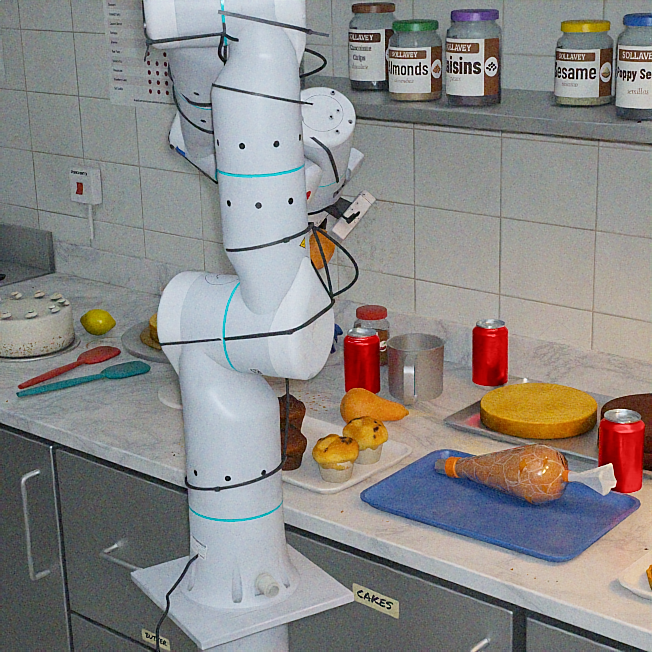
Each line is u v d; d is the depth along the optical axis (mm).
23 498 2403
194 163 1894
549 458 1935
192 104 1696
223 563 1712
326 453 2051
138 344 2403
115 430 2323
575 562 1807
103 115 3153
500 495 2013
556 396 2325
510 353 2526
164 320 1650
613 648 1682
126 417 2383
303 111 1856
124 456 2234
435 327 2629
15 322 2688
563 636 1727
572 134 2026
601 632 1678
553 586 1745
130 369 2602
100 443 2271
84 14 3109
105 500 2310
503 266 2512
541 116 2066
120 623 2371
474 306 2580
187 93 1684
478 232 2531
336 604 1739
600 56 2125
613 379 2393
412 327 2668
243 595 1714
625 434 1962
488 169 2481
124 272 3214
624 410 2011
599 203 2346
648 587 1729
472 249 2549
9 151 3426
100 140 3183
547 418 2229
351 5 2596
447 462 2072
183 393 1676
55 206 3358
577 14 2285
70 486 2369
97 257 3267
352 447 2063
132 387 2535
